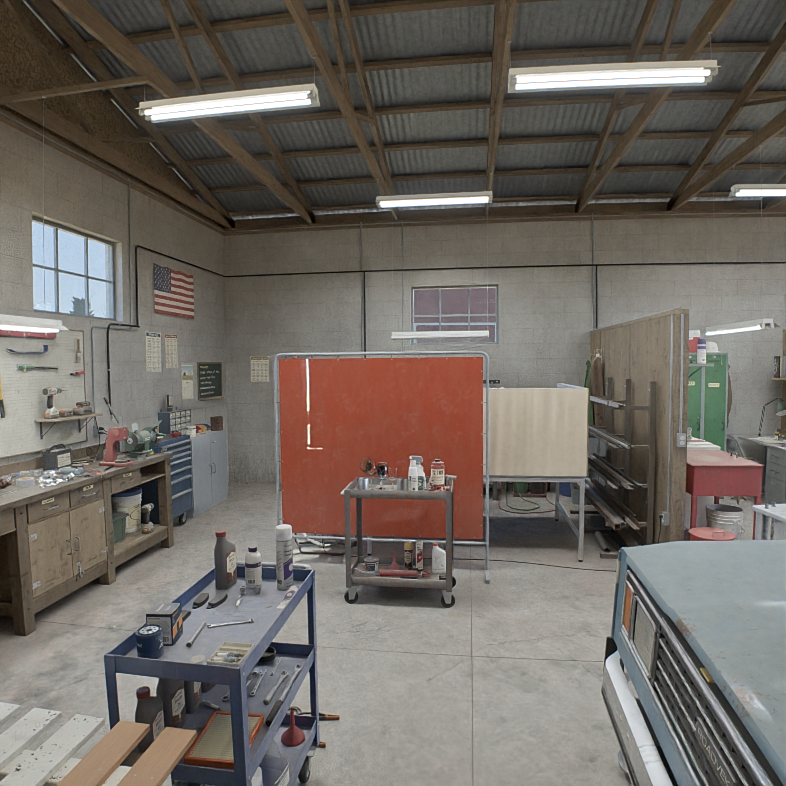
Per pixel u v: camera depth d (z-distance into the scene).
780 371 6.481
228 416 7.877
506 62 3.466
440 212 7.487
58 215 4.507
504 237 7.213
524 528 5.583
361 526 4.225
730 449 6.960
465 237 7.282
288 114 5.668
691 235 6.884
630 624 1.759
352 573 4.011
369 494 3.770
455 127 5.832
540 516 6.013
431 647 3.230
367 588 4.119
